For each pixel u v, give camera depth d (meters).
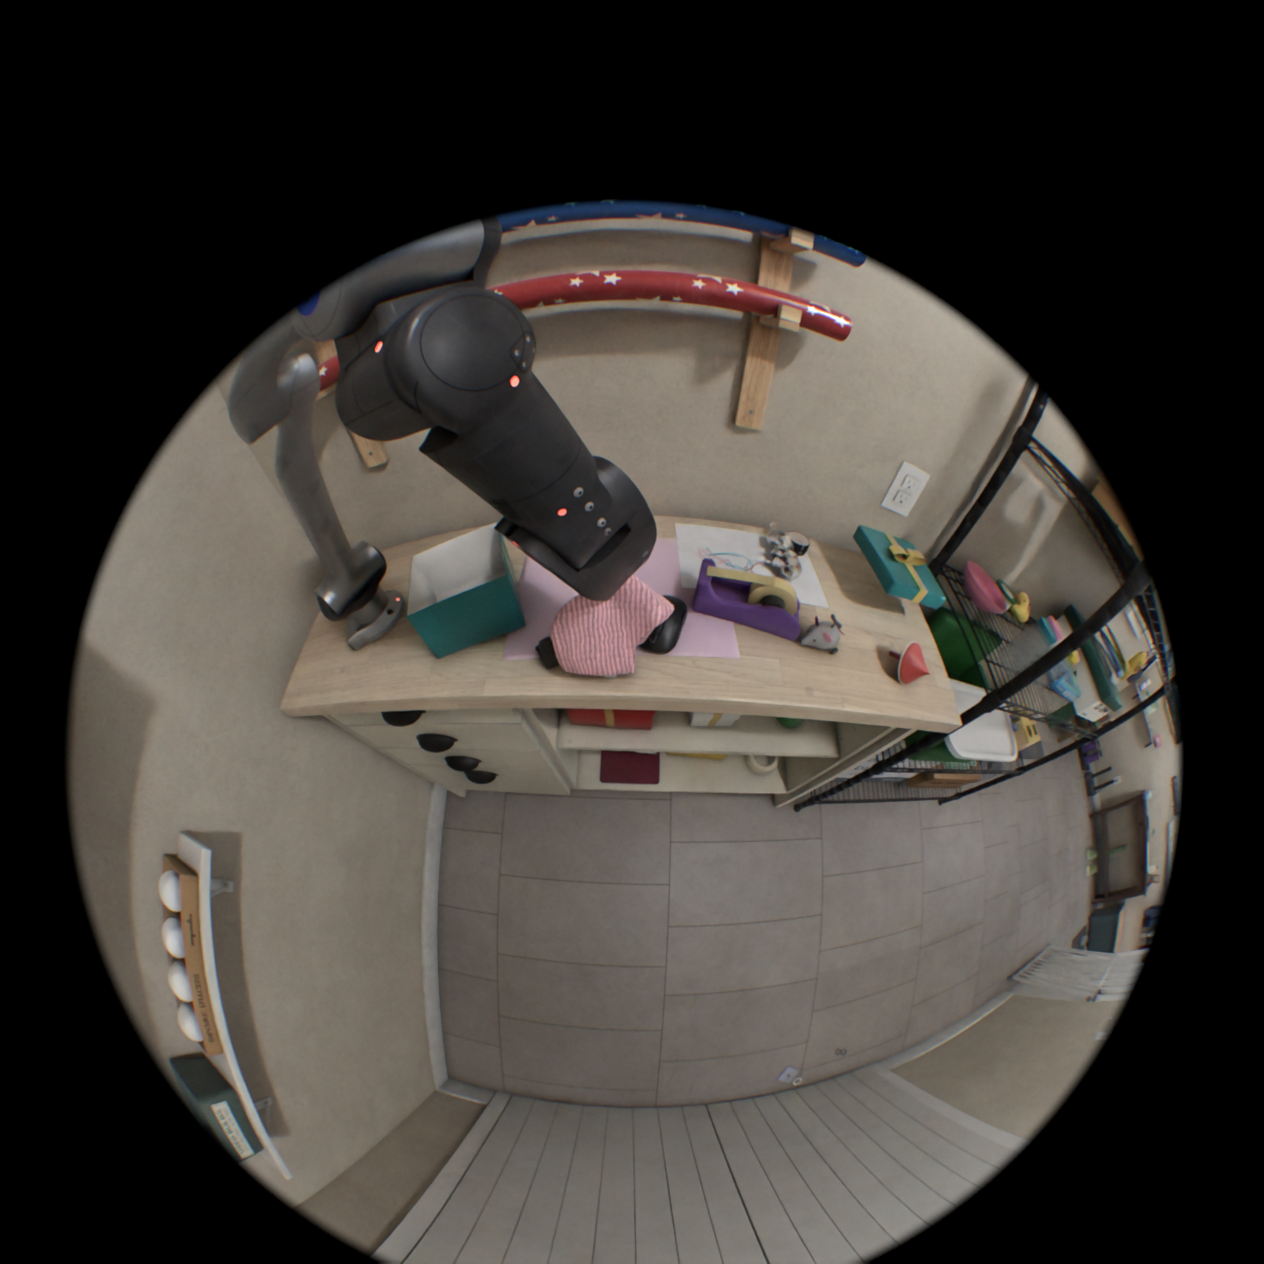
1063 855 1.052
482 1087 0.916
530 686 0.420
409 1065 0.728
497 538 0.420
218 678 0.305
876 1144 0.373
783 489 0.444
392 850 0.928
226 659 0.317
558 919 1.161
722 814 1.268
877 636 0.449
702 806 1.278
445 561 0.418
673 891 1.188
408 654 0.443
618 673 0.383
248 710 0.393
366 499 0.417
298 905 0.502
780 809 1.269
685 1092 0.923
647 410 0.335
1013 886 1.063
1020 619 0.404
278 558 0.382
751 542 0.505
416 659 0.439
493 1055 0.975
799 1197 0.279
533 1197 0.358
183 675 0.220
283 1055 0.285
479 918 1.156
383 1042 0.652
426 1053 0.853
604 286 0.109
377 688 0.428
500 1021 1.028
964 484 0.270
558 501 0.154
